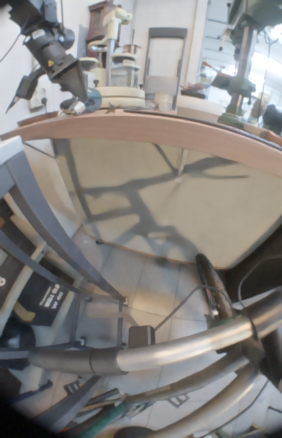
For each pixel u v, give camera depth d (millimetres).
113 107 168
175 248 761
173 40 750
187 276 917
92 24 308
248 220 508
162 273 919
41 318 324
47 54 82
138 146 399
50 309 396
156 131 162
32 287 343
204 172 415
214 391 257
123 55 258
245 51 190
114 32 227
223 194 453
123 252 1011
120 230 752
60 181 787
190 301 770
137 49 333
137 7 428
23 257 238
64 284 428
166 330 608
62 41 89
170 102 376
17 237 266
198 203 505
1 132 270
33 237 381
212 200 481
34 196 102
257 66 1662
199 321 660
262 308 82
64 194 856
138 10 463
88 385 89
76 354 66
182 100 183
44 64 95
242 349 118
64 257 177
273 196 404
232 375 331
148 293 792
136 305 716
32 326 319
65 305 493
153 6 423
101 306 666
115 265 915
